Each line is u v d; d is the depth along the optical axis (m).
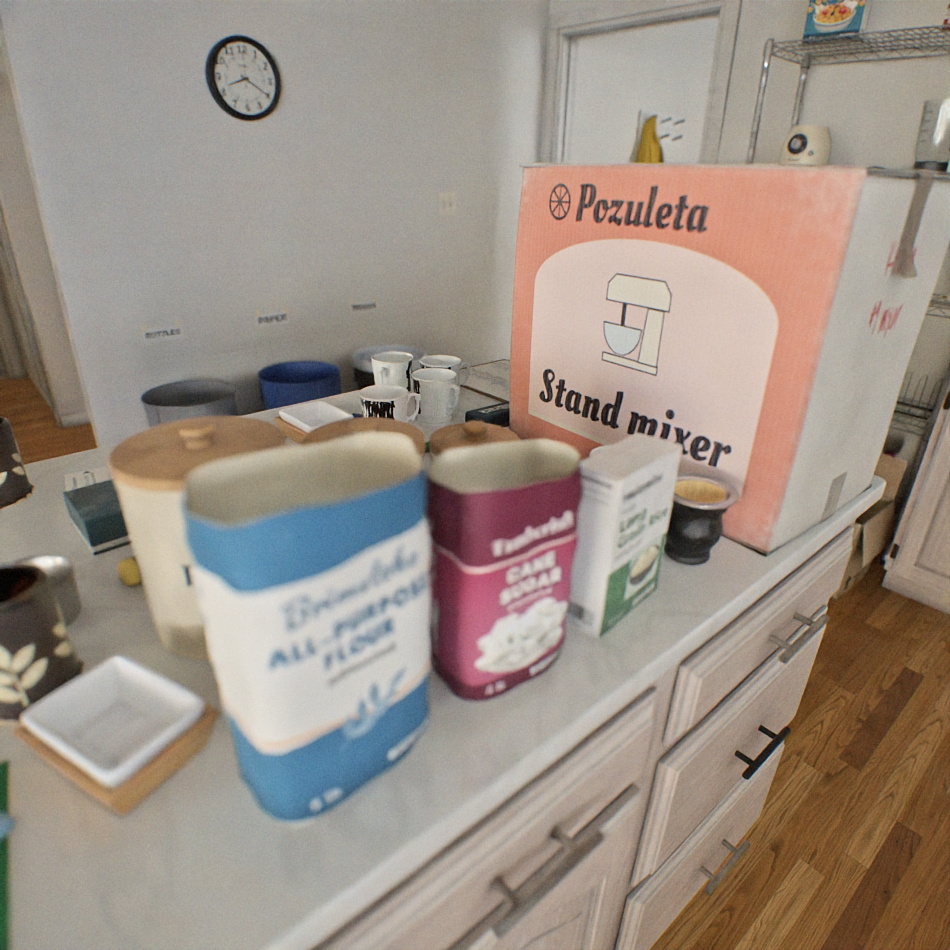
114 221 2.351
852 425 0.806
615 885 0.792
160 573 0.552
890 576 2.264
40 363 3.468
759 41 2.576
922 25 2.158
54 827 0.437
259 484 0.427
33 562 0.655
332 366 2.934
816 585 0.929
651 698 0.675
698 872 1.090
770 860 1.348
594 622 0.634
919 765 1.575
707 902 1.266
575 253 0.893
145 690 0.510
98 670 0.515
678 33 3.998
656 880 0.949
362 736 0.450
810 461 0.757
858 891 1.285
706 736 0.843
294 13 2.503
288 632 0.368
